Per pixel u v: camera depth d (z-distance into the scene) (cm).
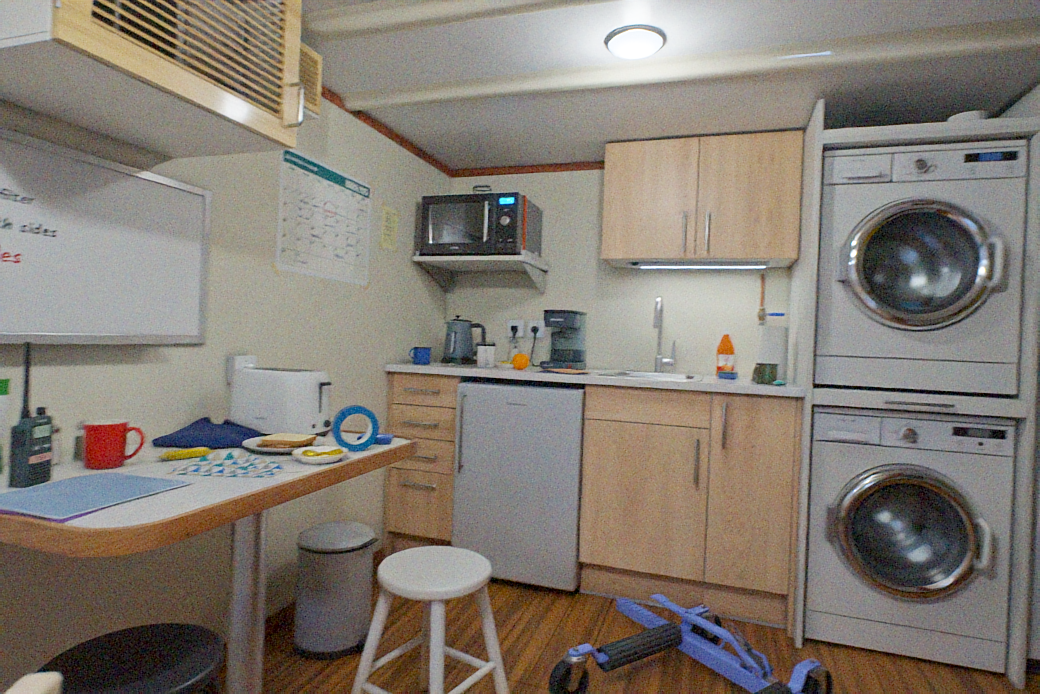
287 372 164.1
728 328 265.6
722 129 244.0
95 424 122.8
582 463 241.5
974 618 194.7
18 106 123.8
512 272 308.7
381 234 257.6
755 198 243.4
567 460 236.6
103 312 141.3
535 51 183.9
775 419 216.2
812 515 210.3
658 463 229.2
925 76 190.3
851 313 206.9
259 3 149.1
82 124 134.2
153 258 153.2
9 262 122.2
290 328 205.1
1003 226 193.2
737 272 273.7
